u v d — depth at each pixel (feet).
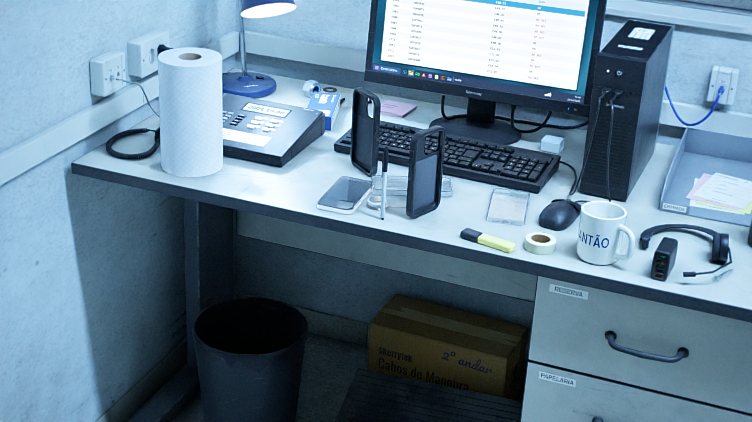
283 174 7.994
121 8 8.341
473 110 8.913
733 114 8.645
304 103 9.255
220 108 7.846
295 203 7.586
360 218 7.429
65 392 8.650
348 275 10.516
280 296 10.884
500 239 7.150
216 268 9.808
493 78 8.528
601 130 7.696
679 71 8.741
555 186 8.015
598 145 7.741
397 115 9.076
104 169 7.941
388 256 9.504
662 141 8.988
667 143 8.979
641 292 6.806
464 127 8.802
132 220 9.052
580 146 8.695
